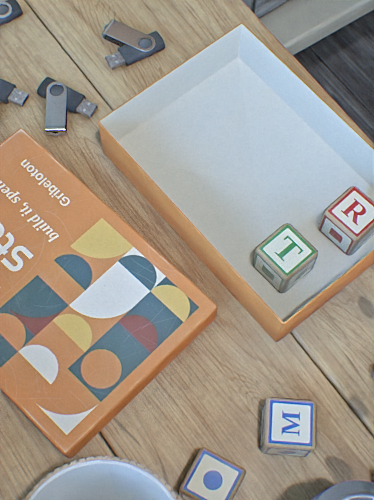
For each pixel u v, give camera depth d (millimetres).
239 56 718
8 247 630
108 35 720
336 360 622
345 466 593
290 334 630
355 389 614
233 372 619
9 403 610
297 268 609
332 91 1573
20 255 628
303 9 1090
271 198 669
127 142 688
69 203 644
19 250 629
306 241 618
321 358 623
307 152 685
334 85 1578
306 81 714
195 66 680
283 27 1079
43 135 694
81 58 723
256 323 633
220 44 680
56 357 598
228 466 559
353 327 632
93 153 688
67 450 574
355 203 629
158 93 673
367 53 1606
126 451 597
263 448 580
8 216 640
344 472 591
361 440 600
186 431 602
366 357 623
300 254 613
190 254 654
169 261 652
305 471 592
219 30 734
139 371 595
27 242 632
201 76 702
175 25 736
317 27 1081
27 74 716
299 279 637
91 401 586
